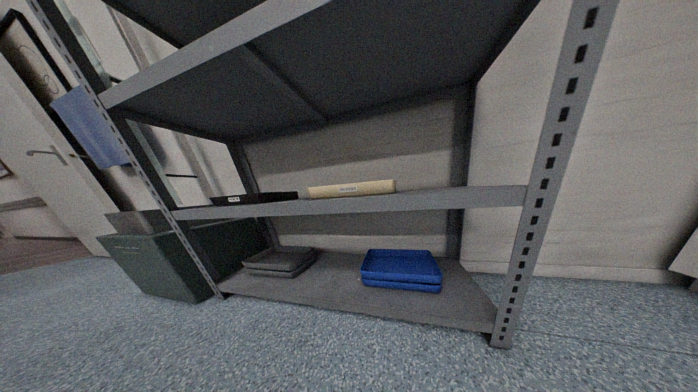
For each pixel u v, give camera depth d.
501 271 0.571
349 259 0.648
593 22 0.144
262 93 0.371
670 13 0.298
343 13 0.219
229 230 0.655
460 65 0.335
